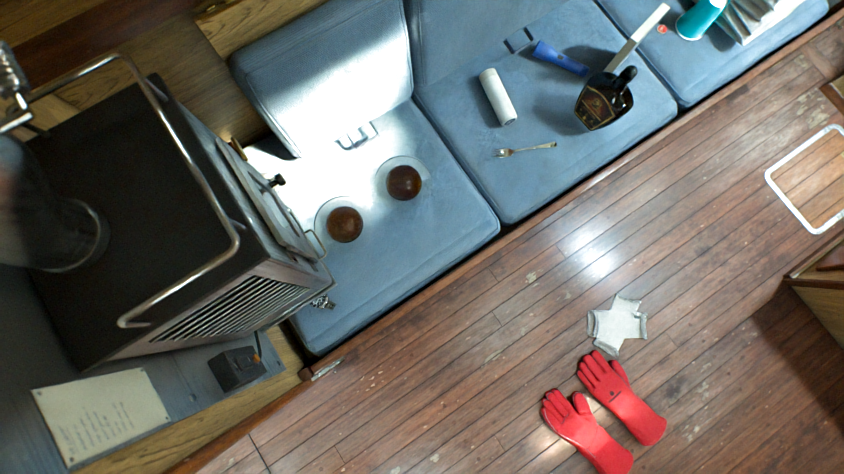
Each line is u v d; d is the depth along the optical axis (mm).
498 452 1374
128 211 399
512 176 1093
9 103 562
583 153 1113
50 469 304
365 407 1390
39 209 299
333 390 1397
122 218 397
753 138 1619
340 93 885
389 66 906
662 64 1174
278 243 509
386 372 1413
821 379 1448
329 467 1351
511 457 1372
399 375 1413
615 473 1322
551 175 1098
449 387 1409
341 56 802
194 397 514
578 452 1380
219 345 661
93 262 385
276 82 766
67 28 571
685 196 1565
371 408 1390
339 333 1009
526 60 1158
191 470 448
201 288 386
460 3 873
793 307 1494
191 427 504
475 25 964
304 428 1372
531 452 1376
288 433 1368
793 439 1407
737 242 1536
